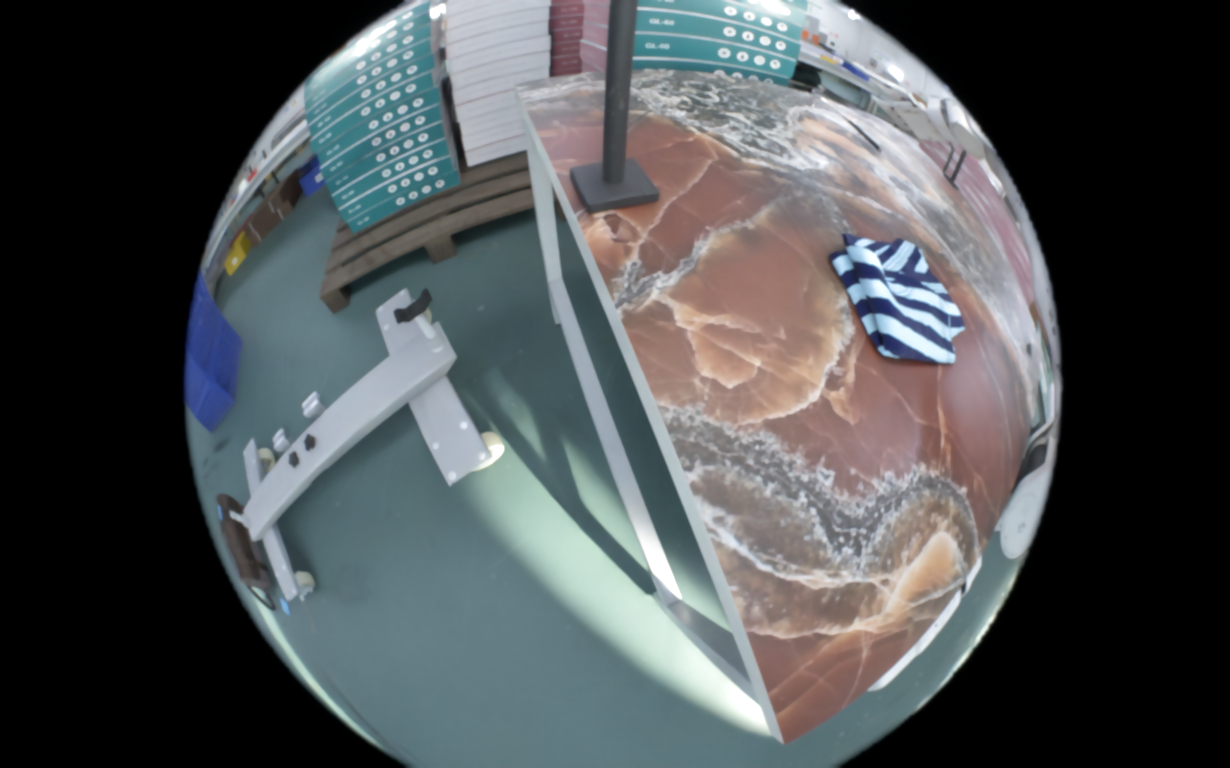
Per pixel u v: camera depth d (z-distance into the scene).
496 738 0.549
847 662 0.139
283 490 0.618
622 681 0.693
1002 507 0.173
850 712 0.546
